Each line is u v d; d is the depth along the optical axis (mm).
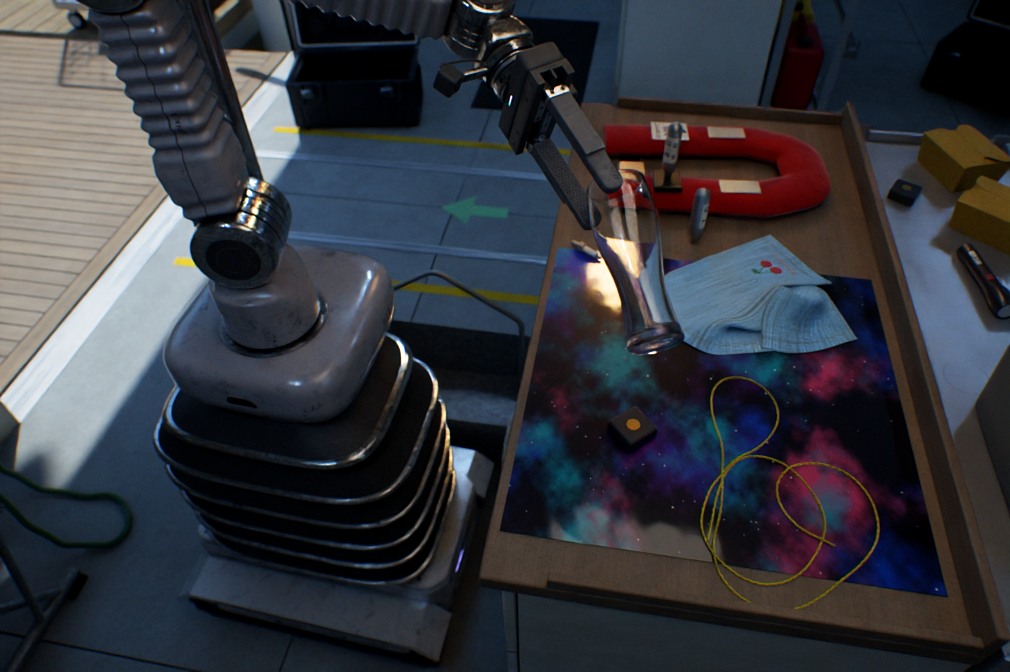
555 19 3913
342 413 1226
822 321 1093
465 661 1603
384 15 807
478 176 2901
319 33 3195
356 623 1510
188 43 862
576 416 986
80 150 3097
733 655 880
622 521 875
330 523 1289
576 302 1140
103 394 2150
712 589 816
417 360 1448
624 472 923
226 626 1663
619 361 1054
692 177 1373
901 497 890
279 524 1364
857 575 822
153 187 2892
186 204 957
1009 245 1239
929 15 3905
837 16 3910
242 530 1440
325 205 2785
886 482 905
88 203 2825
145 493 1912
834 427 966
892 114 3191
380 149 3051
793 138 1388
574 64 3544
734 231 1259
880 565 829
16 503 1895
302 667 1598
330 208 2771
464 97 3345
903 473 914
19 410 2111
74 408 2115
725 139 1388
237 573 1590
